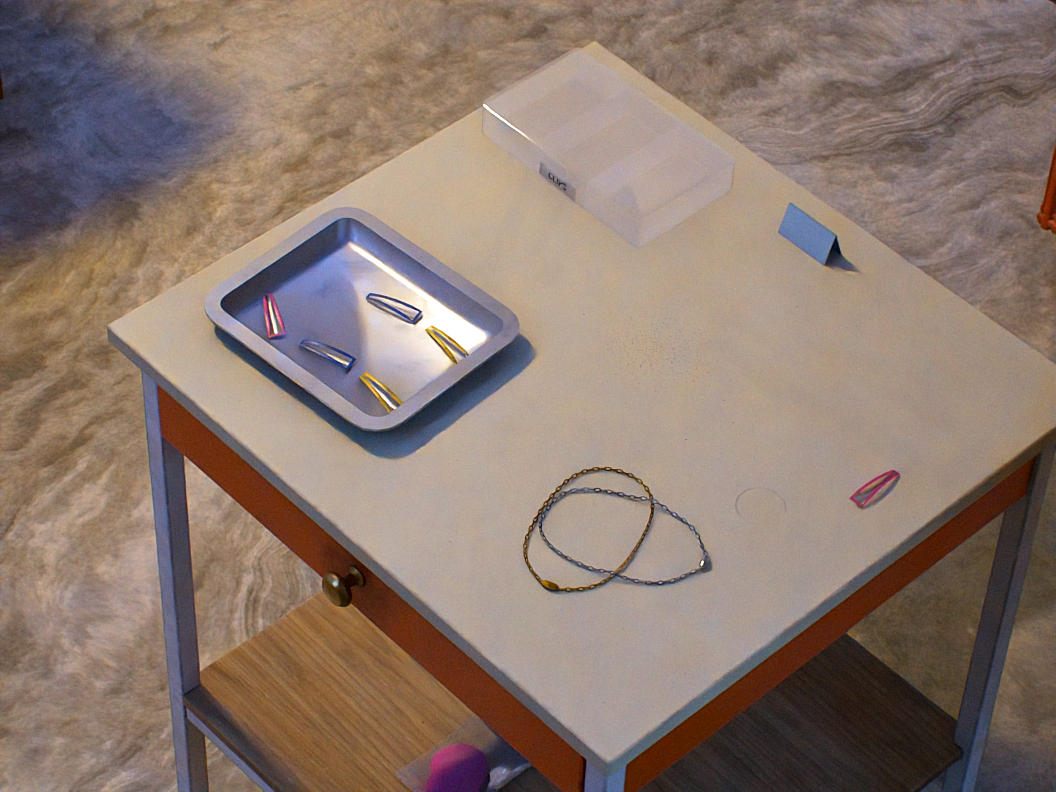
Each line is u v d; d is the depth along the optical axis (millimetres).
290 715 3042
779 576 2510
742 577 2508
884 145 4048
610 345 2694
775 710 3068
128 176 3953
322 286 2733
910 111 4099
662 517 2551
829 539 2540
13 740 3303
